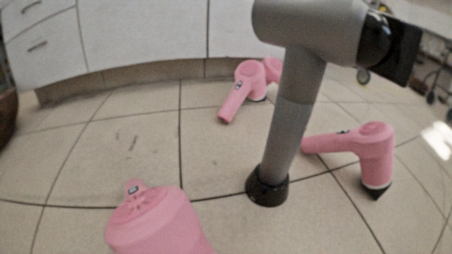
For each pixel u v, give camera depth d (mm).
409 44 66
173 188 135
